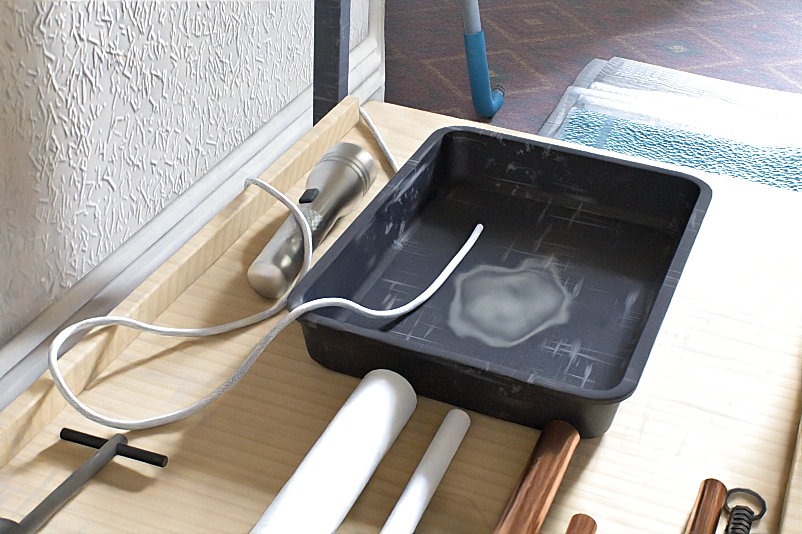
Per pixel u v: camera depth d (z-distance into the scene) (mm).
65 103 901
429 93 1748
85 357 759
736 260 936
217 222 898
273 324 837
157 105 1025
